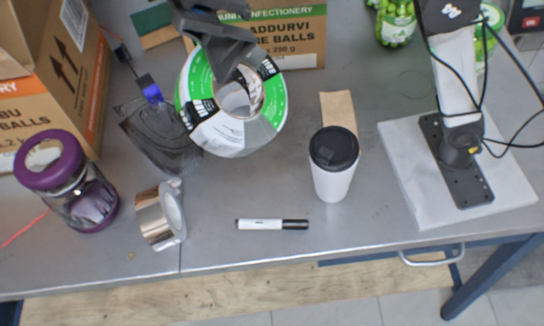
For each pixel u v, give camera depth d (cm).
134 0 110.7
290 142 84.4
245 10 46.7
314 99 89.8
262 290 134.1
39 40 66.6
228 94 85.4
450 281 132.1
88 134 81.0
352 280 134.0
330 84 91.7
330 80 92.3
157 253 73.8
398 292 131.5
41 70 67.0
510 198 73.7
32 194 81.6
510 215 73.7
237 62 50.1
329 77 92.8
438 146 77.9
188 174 81.9
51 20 72.6
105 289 137.2
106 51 96.7
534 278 143.8
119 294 136.1
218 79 51.4
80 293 137.0
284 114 56.0
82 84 81.4
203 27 42.3
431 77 91.1
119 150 85.8
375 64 94.0
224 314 130.9
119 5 110.0
